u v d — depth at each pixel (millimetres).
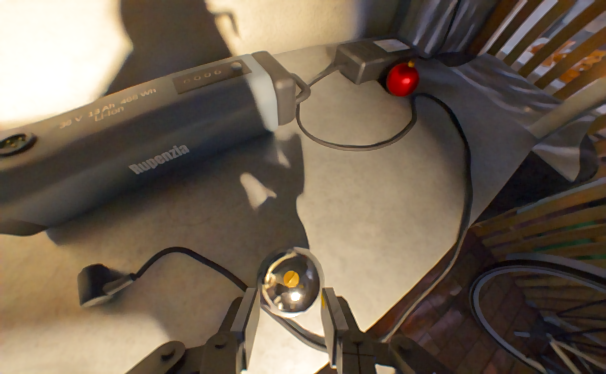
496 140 309
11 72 187
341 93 316
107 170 156
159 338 141
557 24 1104
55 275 150
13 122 213
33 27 173
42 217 146
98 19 191
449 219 222
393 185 237
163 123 163
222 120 191
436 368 56
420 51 445
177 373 56
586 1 1001
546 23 549
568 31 523
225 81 184
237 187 215
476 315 937
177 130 172
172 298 157
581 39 1035
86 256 162
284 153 244
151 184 206
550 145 450
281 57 355
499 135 317
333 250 192
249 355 81
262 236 192
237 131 215
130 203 193
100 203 176
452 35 653
